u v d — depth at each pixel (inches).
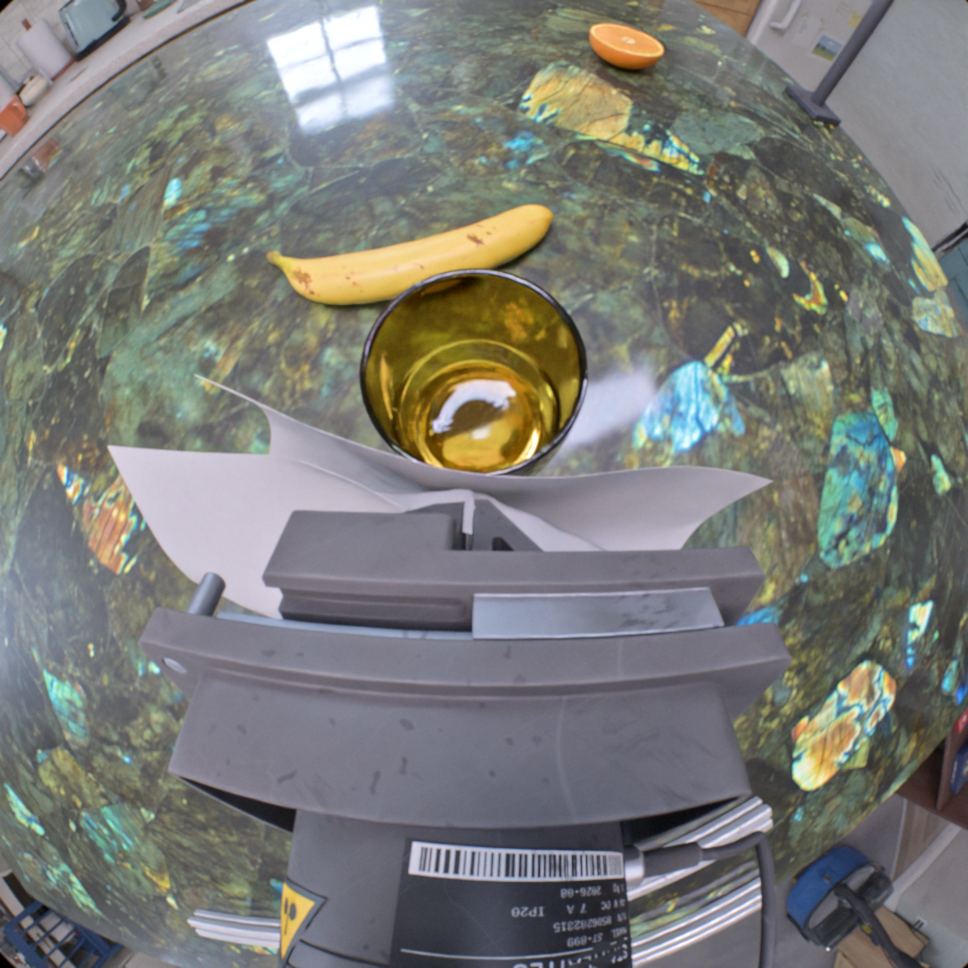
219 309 9.11
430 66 10.51
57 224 9.84
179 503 5.40
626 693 2.11
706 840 7.02
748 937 34.28
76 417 8.72
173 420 8.73
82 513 8.38
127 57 11.85
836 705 8.01
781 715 8.02
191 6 11.65
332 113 10.11
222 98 10.51
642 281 9.31
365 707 2.02
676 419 8.87
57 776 7.11
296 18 11.59
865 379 9.18
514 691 2.07
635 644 2.20
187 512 5.48
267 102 10.32
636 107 10.32
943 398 9.25
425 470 4.91
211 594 2.60
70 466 8.53
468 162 9.75
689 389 8.97
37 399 8.79
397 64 10.55
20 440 8.60
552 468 8.70
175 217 9.58
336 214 9.48
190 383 8.85
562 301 9.18
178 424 8.72
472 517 4.74
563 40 10.95
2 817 6.07
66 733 7.44
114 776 7.37
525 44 10.83
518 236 8.43
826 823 7.46
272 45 11.12
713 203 9.76
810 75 30.02
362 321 9.06
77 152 10.62
